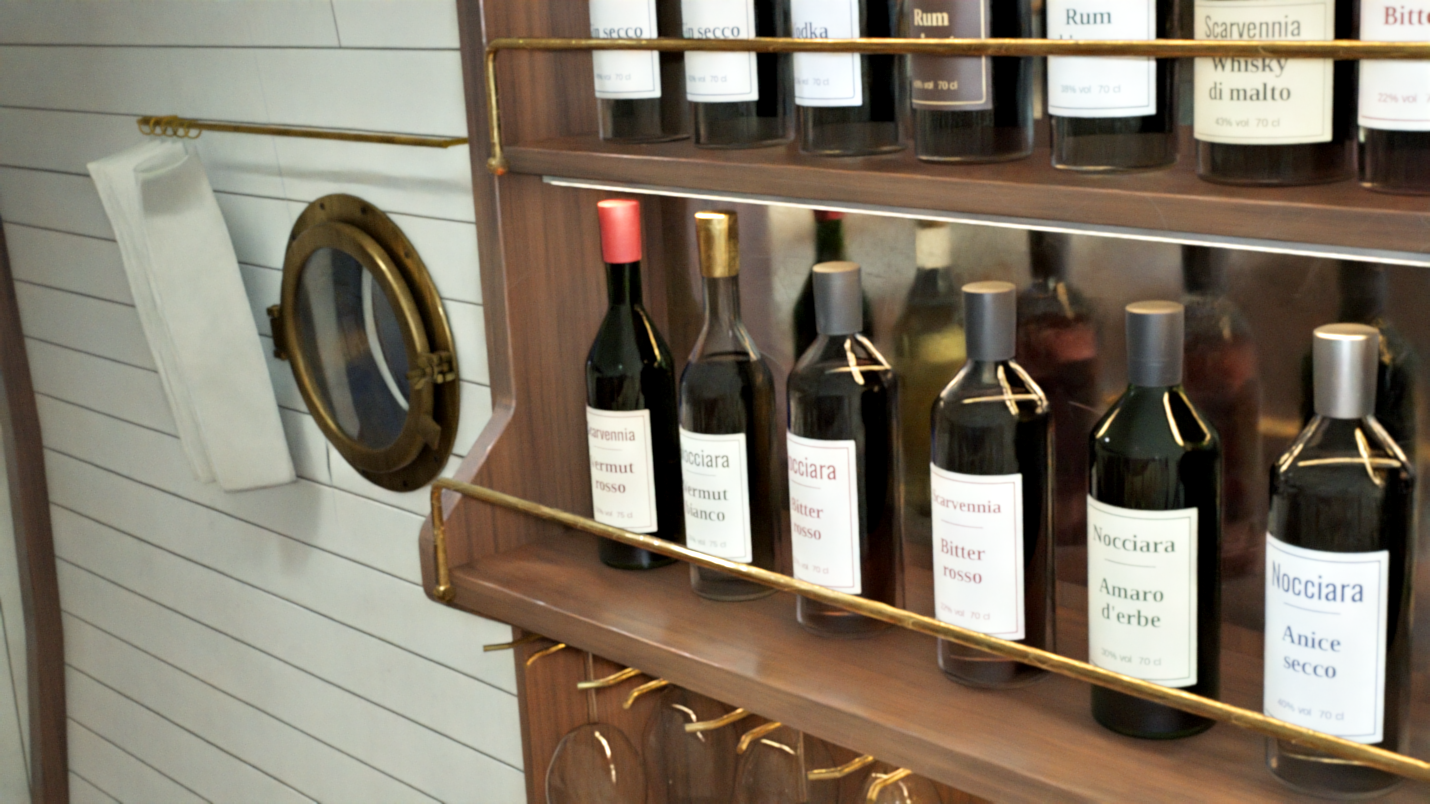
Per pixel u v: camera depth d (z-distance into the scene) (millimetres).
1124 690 1068
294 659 2648
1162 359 1156
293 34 2240
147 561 2946
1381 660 1077
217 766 2873
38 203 2943
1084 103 1187
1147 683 1059
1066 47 1118
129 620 3033
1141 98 1179
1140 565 1166
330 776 2629
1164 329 1151
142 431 2871
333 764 2617
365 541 2452
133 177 2342
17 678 3343
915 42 1203
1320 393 1074
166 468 2840
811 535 1379
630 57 1499
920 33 1276
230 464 2449
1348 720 1085
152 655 2992
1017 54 1148
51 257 2962
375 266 2208
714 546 1471
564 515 1431
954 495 1262
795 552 1402
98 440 3001
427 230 2162
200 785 2921
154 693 3007
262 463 2446
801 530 1386
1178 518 1155
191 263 2382
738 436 1447
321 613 2569
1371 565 1062
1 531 3286
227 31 2350
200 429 2453
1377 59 981
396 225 2205
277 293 2463
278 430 2439
